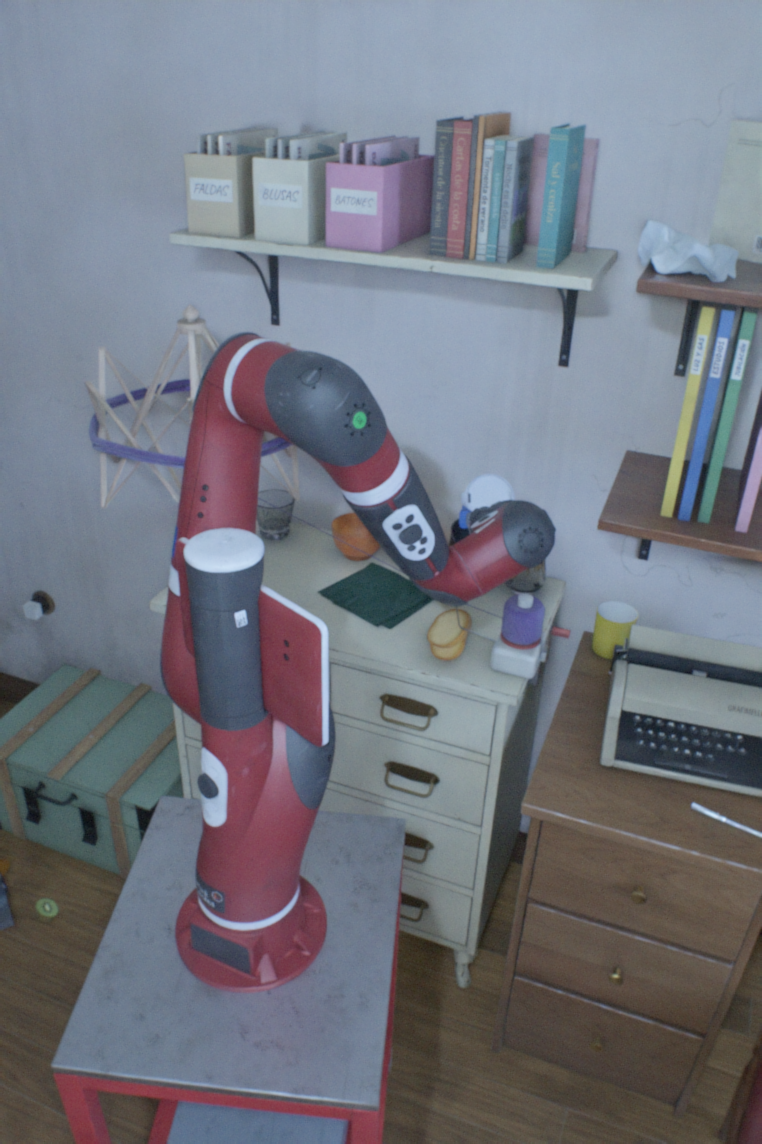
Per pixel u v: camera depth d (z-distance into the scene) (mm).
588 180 1437
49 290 2014
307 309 1803
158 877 1304
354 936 1228
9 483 2354
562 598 1900
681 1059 1636
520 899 1603
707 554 1734
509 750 1701
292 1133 1394
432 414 1811
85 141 1805
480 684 1543
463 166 1342
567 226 1403
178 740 1931
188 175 1491
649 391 1629
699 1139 1699
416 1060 1832
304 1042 1091
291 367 974
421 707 1630
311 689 936
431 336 1734
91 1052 1068
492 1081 1797
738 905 1412
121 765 2150
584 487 1764
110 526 2290
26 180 1900
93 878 2211
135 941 1208
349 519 1937
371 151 1382
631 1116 1738
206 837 1094
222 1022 1110
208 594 913
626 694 1580
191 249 1834
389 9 1483
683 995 1554
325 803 1852
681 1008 1571
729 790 1489
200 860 1125
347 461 1003
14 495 2368
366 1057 1077
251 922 1132
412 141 1518
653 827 1414
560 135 1275
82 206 1880
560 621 1929
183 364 1975
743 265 1358
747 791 1470
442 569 1218
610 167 1476
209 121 1691
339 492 1982
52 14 1701
